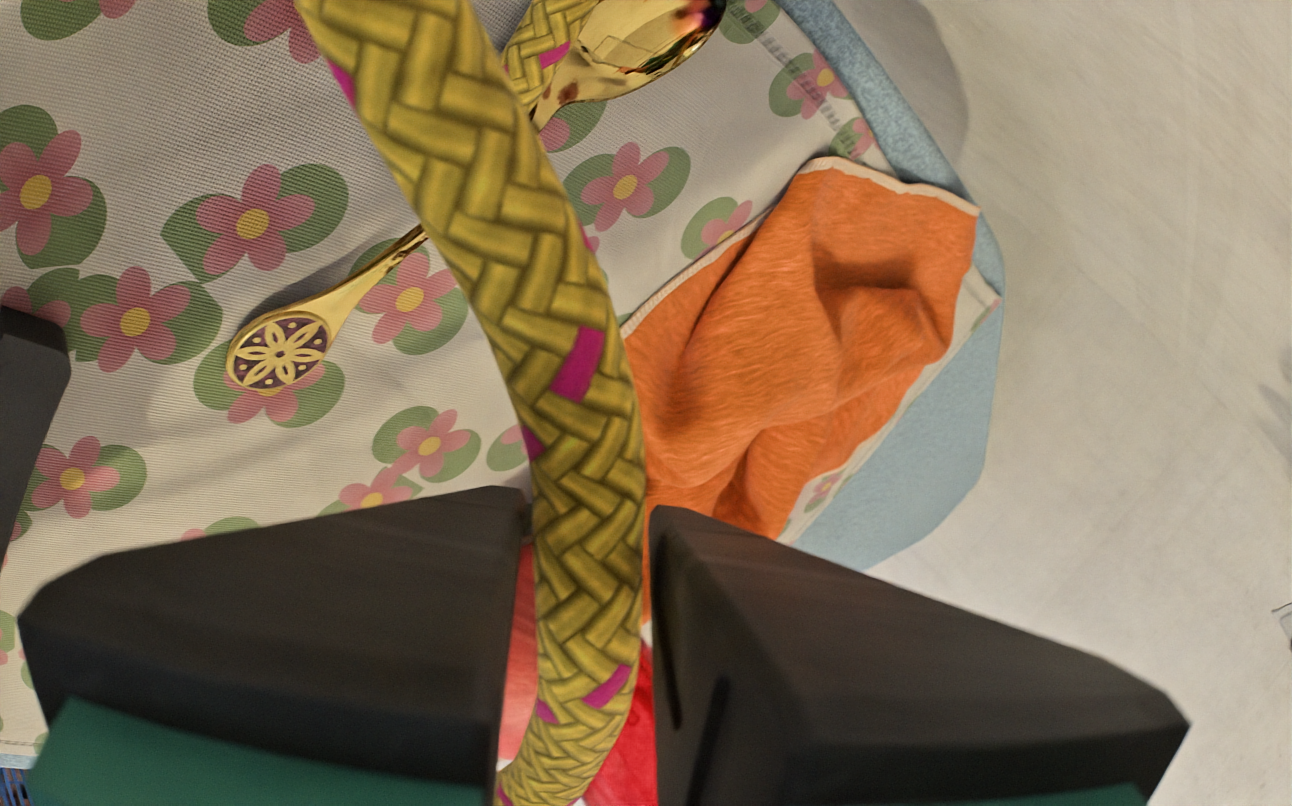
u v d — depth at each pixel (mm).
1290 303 319
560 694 96
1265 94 188
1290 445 529
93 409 156
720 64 204
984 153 662
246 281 164
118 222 134
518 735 248
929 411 511
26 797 1400
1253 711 619
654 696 79
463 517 76
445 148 60
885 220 307
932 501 684
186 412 175
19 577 165
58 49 100
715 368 269
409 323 203
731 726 54
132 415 165
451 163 61
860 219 295
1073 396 769
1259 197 263
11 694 182
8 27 86
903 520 662
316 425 206
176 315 157
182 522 196
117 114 119
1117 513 734
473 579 56
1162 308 602
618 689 96
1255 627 635
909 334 311
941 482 659
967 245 349
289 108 144
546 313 71
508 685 243
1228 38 181
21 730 192
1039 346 792
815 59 222
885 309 311
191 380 171
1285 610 459
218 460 191
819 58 222
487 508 82
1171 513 703
